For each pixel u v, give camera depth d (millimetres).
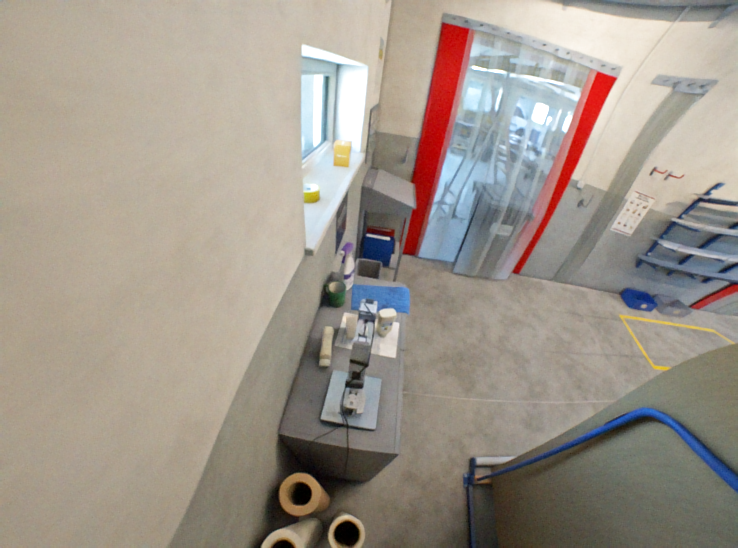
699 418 458
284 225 574
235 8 230
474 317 2609
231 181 336
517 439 1668
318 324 1058
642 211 2407
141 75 157
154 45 160
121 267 180
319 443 722
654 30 1476
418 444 1617
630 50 1547
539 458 924
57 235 127
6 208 109
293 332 779
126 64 145
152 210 207
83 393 151
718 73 1594
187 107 216
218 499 362
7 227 110
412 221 2951
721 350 438
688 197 2201
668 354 2434
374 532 1169
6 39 105
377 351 995
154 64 164
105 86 136
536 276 3283
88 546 171
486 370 2133
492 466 1513
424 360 2154
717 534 440
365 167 2064
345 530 945
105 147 145
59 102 119
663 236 2529
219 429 375
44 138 116
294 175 576
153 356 228
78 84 125
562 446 818
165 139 201
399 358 990
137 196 185
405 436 1653
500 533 1106
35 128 113
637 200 2337
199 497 306
